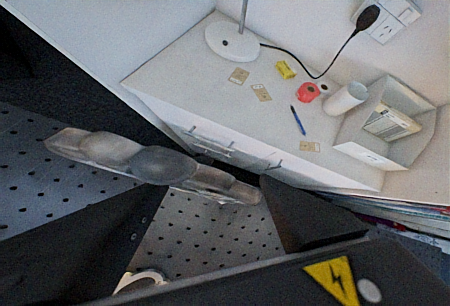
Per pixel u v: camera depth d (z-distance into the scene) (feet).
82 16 0.662
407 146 1.557
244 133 1.192
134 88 0.998
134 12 0.823
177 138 2.266
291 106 1.369
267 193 0.337
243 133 1.189
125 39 0.863
